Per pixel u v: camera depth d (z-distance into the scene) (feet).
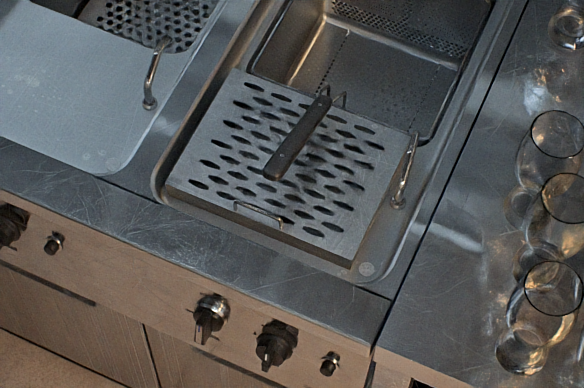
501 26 5.700
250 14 5.730
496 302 4.928
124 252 5.214
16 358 7.909
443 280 4.976
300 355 5.426
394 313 4.901
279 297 4.986
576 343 4.838
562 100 5.430
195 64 5.572
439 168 5.302
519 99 5.431
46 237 5.648
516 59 5.542
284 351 5.339
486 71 5.566
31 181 5.254
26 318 7.290
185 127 5.426
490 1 6.160
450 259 5.025
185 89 5.502
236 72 5.575
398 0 6.294
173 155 5.404
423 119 6.394
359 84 6.709
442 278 4.981
